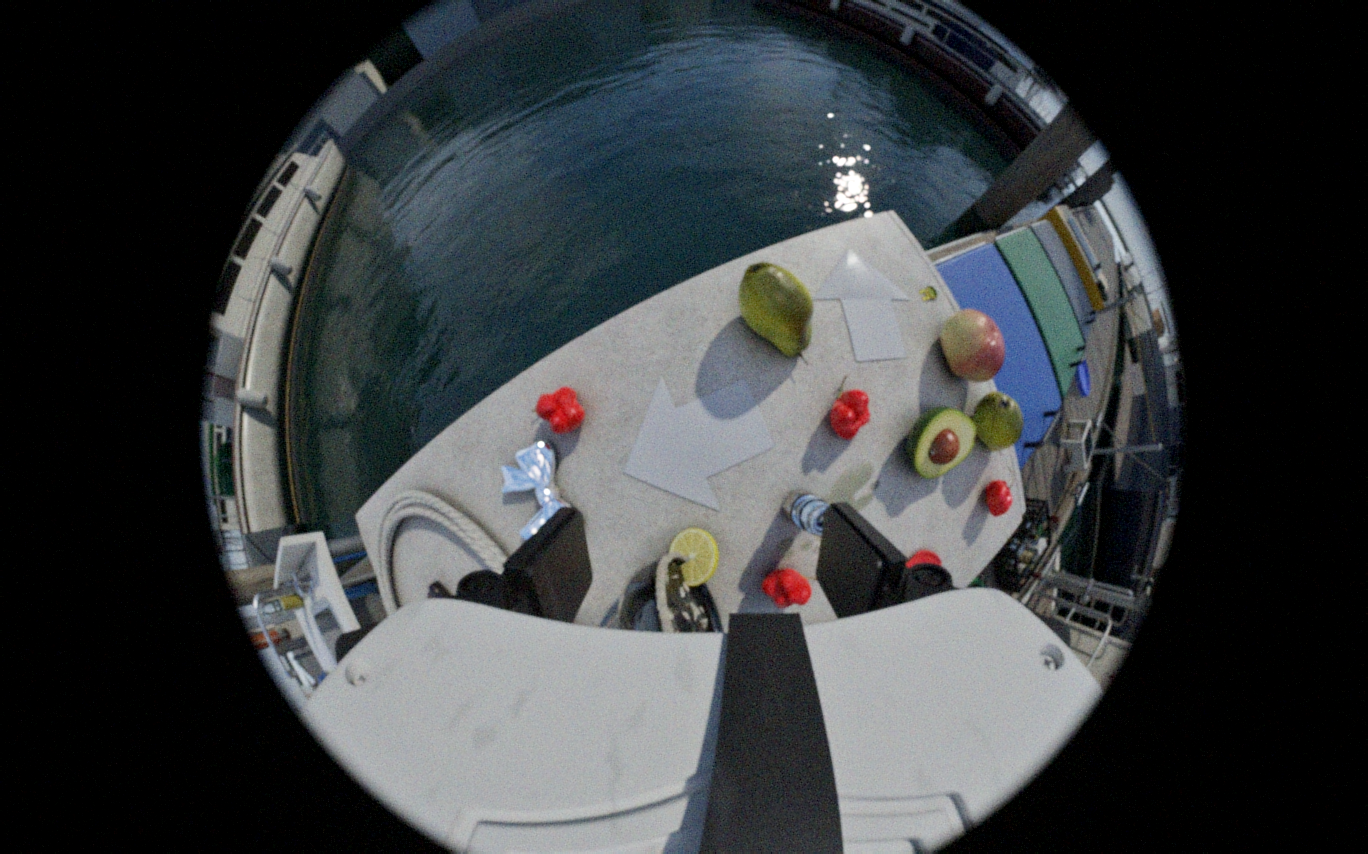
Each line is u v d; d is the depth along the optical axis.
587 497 0.280
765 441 0.278
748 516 0.274
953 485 0.267
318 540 0.210
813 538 0.269
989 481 0.264
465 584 0.052
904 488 0.270
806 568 0.267
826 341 0.285
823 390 0.281
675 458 0.279
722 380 0.285
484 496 0.283
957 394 0.276
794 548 0.269
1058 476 0.978
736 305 0.291
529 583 0.060
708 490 0.276
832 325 0.287
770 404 0.282
